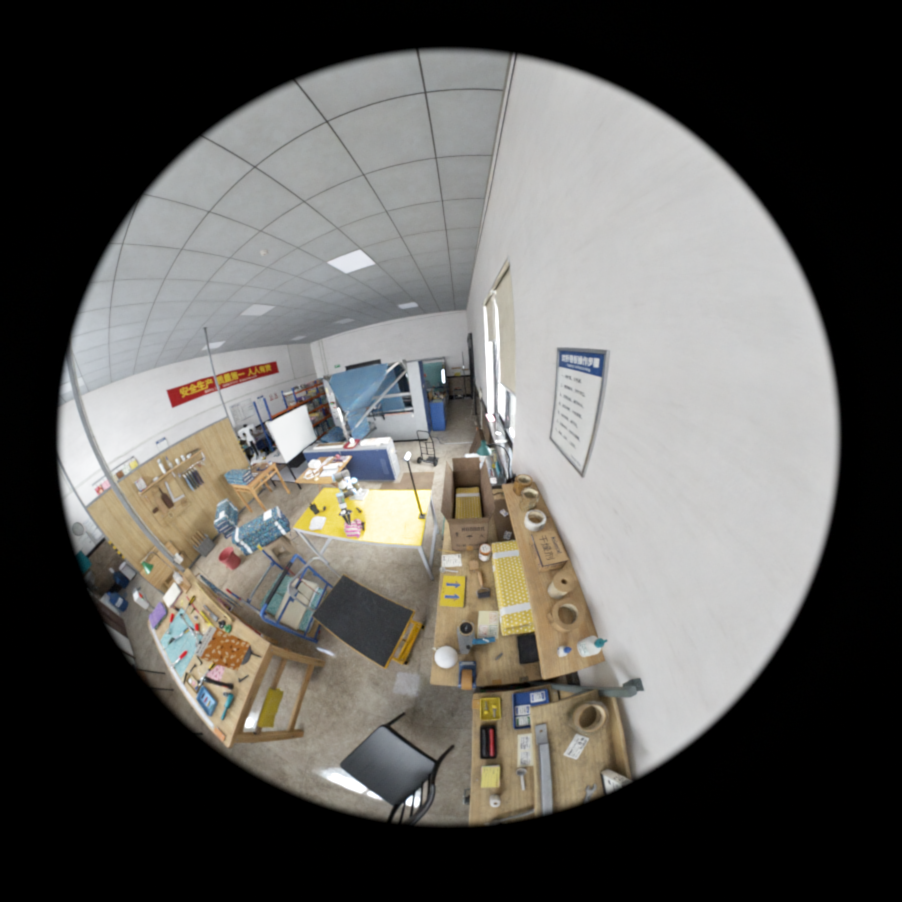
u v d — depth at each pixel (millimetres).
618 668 180
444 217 1348
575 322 528
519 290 985
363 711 486
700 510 154
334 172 460
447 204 1120
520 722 232
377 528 1547
